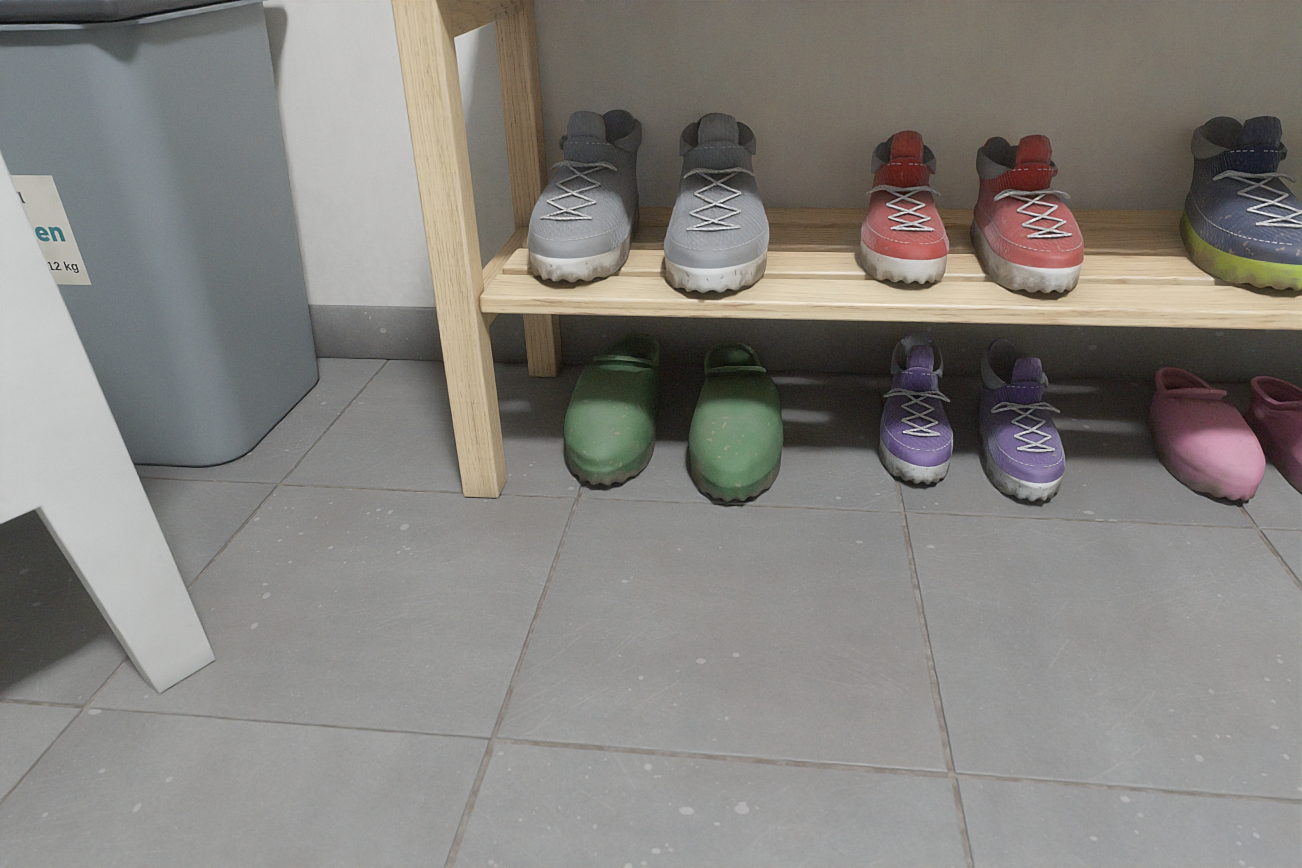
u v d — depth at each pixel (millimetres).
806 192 1030
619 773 609
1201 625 716
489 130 1040
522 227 1037
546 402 1073
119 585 635
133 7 744
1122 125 958
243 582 797
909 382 941
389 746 634
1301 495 866
